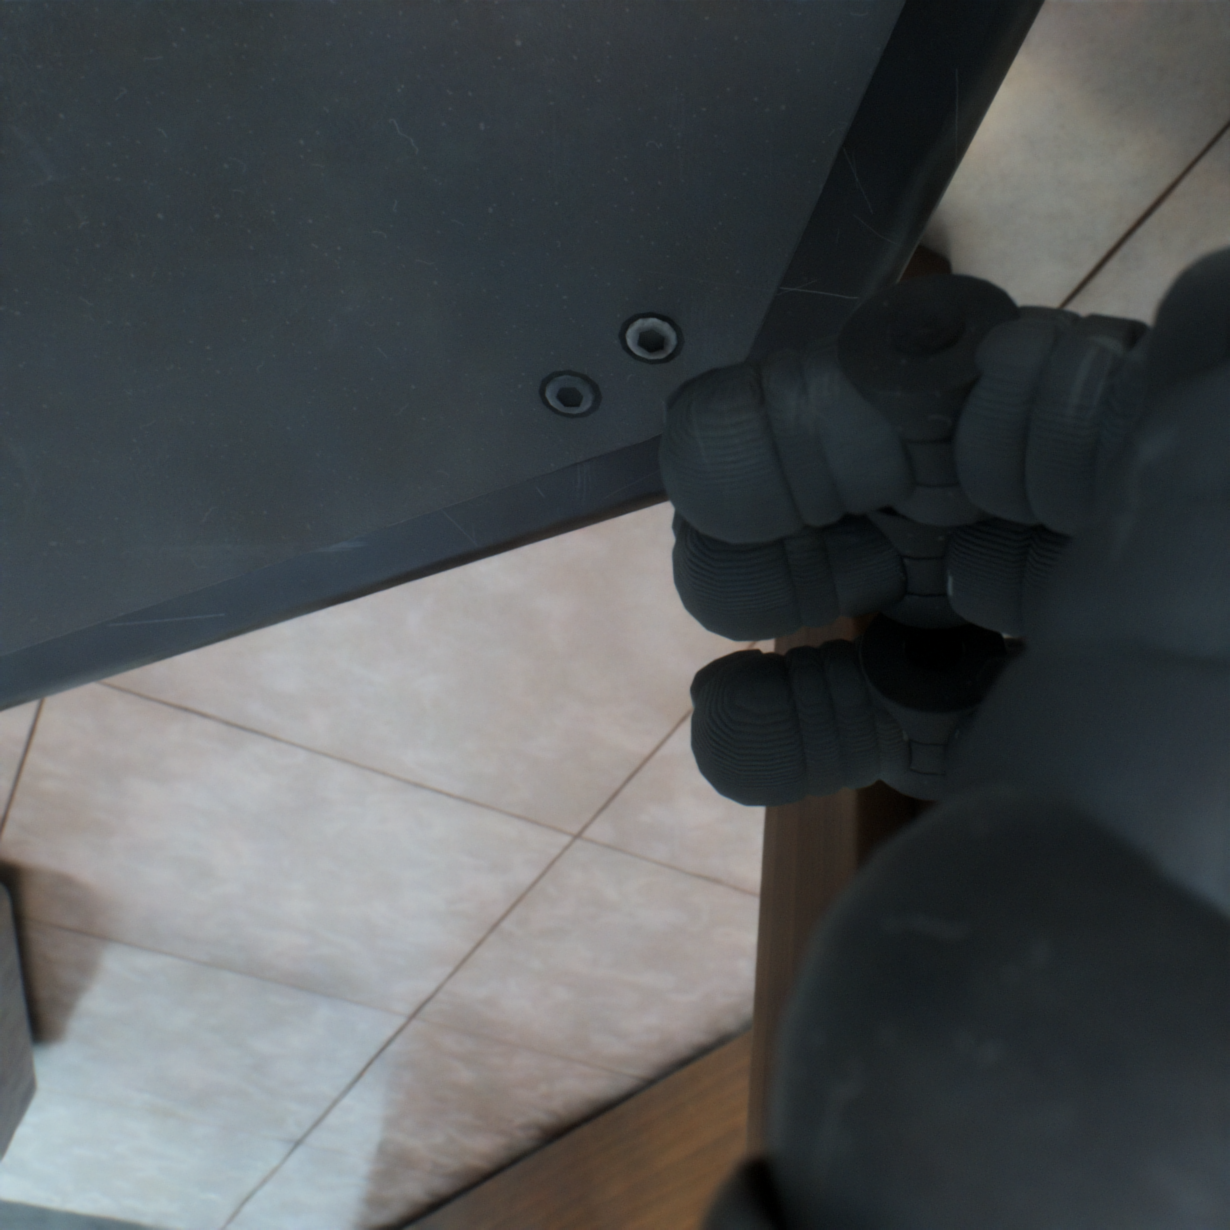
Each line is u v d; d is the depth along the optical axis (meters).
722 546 0.102
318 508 0.177
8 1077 0.863
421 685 0.625
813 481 0.088
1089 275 0.446
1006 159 0.416
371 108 0.135
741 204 0.141
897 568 0.103
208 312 0.155
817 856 0.252
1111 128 0.407
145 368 0.161
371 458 0.170
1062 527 0.084
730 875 0.736
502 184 0.141
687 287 0.149
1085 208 0.428
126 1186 1.134
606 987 0.840
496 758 0.666
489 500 0.176
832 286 0.149
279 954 0.827
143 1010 0.892
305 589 0.190
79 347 0.159
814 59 0.129
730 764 0.107
